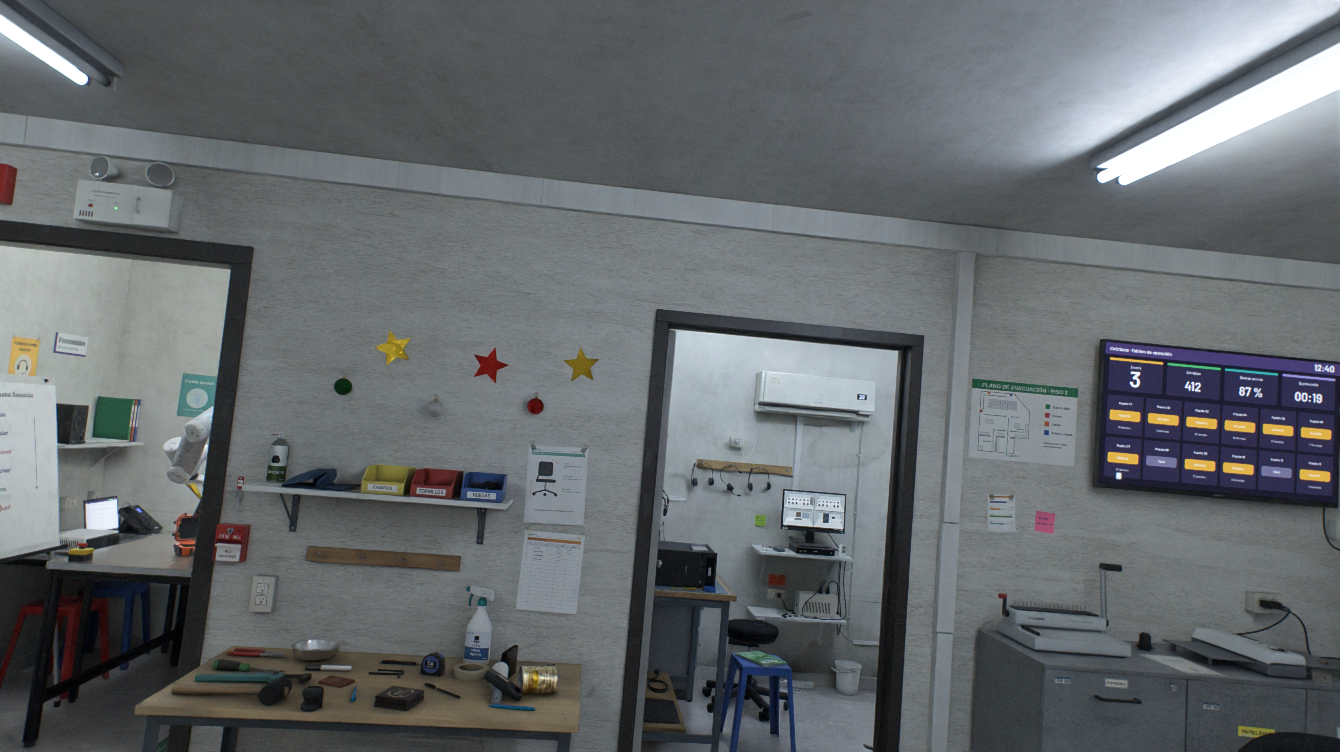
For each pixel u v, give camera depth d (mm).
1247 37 1700
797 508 5630
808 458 5859
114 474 5415
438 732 2367
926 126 2270
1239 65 1814
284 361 2953
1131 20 1665
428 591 2953
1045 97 2036
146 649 4727
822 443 5876
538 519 2999
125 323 5477
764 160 2651
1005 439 3190
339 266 2992
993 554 3160
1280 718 2723
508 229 3058
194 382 5494
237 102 2561
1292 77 1766
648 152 2669
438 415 2951
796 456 5830
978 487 3171
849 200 3001
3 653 4666
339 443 2954
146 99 2613
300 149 2965
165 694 2362
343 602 2923
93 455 5281
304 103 2514
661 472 3200
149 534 5262
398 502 2961
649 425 3052
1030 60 1857
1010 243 3200
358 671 2687
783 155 2590
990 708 2972
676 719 4332
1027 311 3232
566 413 3037
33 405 4239
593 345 3062
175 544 4271
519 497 3003
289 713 2301
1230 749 2701
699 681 5617
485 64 2117
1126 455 3152
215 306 5536
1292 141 2190
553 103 2332
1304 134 2142
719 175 2840
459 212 3044
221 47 2169
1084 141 2289
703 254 3123
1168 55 1792
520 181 3033
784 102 2188
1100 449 3144
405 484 2789
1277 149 2249
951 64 1904
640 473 3050
